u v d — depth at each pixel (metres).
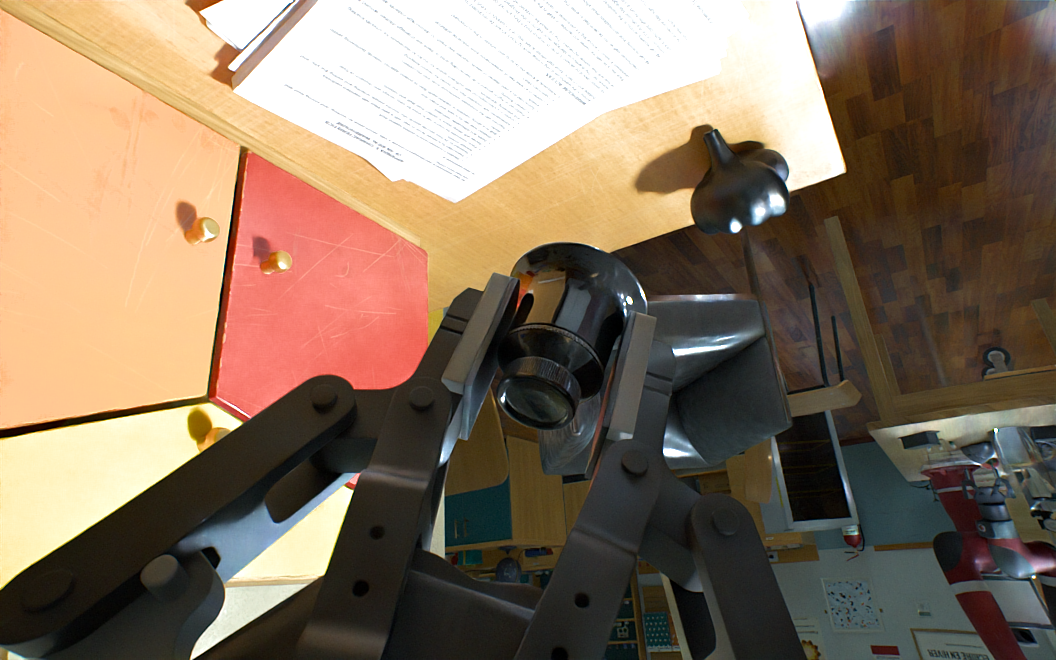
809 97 0.548
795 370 3.964
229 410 0.452
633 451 0.127
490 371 0.157
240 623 0.620
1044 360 4.110
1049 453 2.002
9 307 0.356
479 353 0.142
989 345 3.762
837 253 2.212
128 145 0.435
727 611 0.110
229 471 0.117
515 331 0.149
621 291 0.161
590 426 2.031
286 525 0.133
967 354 3.899
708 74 0.500
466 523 4.999
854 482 6.056
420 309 0.655
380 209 0.657
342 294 0.567
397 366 0.603
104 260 0.401
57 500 0.350
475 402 0.148
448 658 0.101
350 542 0.106
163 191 0.447
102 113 0.427
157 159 0.450
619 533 0.117
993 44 1.577
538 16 0.424
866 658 5.620
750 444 2.189
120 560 0.105
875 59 1.580
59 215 0.388
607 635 0.101
